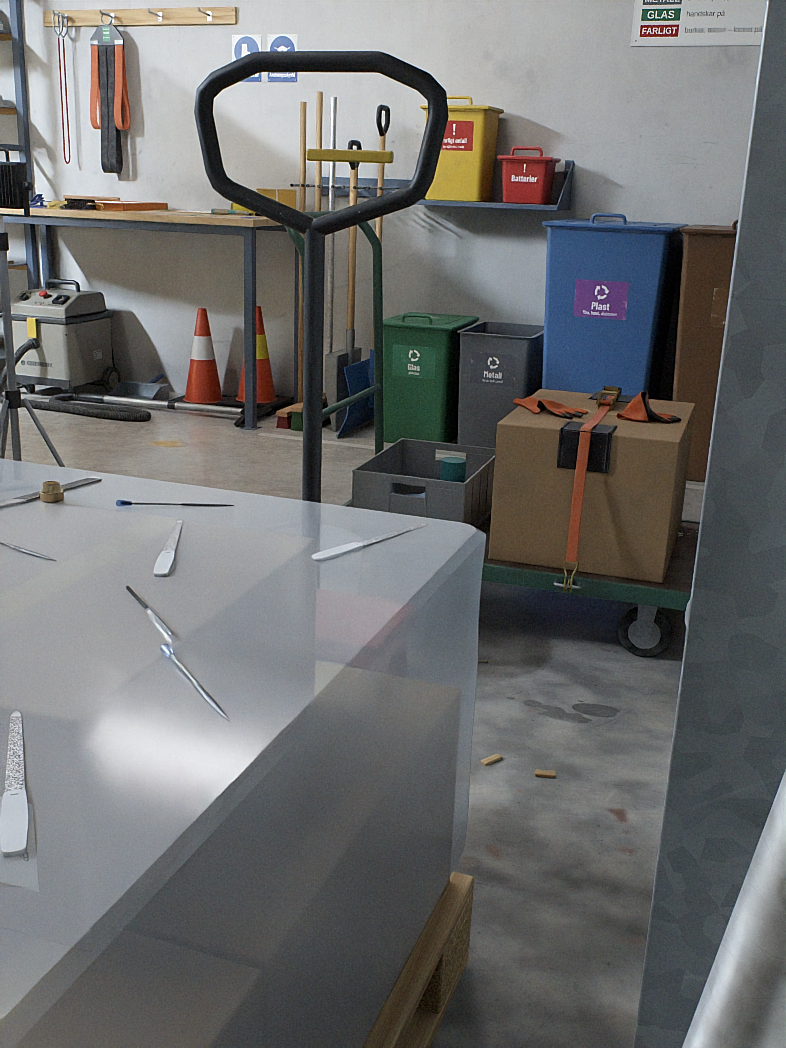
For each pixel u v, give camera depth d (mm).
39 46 5301
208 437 4650
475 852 1834
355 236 4690
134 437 4604
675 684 2483
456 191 4554
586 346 4208
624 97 4431
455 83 4652
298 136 4963
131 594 1097
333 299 5122
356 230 4690
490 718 2295
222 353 5410
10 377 3586
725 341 282
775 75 262
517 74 4553
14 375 3593
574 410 2696
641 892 1745
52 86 5336
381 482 2756
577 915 1685
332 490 3927
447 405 4562
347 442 4649
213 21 4937
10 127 5483
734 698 308
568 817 1945
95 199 4913
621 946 1619
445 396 4524
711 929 330
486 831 1895
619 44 4383
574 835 1892
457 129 4473
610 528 2539
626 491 2502
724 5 4209
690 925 333
